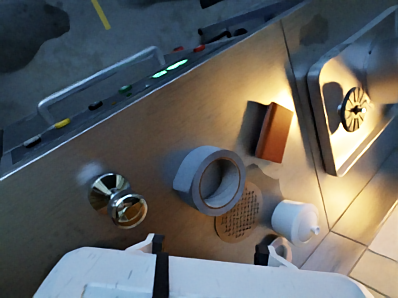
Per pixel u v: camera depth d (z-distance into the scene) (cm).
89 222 36.7
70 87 53.1
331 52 60.6
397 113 90.9
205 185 47.4
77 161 34.5
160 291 14.0
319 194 70.3
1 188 30.3
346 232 74.4
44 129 50.8
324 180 70.5
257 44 48.9
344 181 77.1
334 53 59.3
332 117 66.4
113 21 119.0
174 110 41.4
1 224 30.9
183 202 45.3
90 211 36.6
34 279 33.9
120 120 36.9
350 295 16.2
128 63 58.8
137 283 15.9
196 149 44.3
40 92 107.8
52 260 34.8
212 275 17.2
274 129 52.3
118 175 36.8
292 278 17.5
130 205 30.5
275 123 52.2
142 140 39.2
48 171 32.8
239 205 52.9
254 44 48.5
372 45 71.3
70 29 110.0
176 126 42.1
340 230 75.7
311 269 69.4
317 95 58.4
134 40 125.8
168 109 40.8
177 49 121.9
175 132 42.2
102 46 118.2
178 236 45.9
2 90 100.7
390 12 69.4
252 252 58.2
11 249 31.9
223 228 51.5
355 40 61.8
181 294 15.5
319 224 73.0
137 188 40.0
